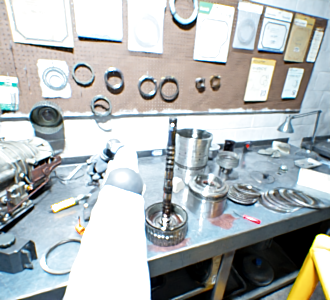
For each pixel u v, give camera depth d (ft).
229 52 6.073
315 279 3.173
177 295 4.138
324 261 2.831
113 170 1.923
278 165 6.698
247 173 6.032
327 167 6.845
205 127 6.936
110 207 1.314
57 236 3.471
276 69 6.972
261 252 6.882
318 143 9.111
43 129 4.894
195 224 3.968
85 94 5.069
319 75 8.002
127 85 5.359
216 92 6.444
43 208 4.061
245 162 6.718
